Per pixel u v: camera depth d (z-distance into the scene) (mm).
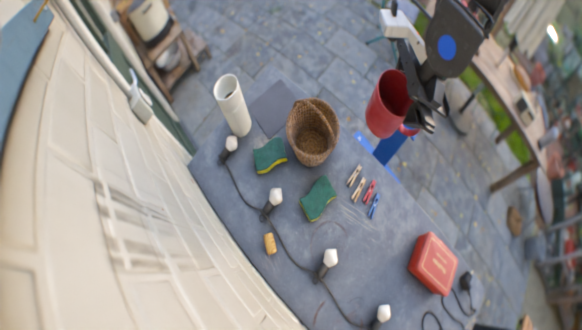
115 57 623
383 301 485
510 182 1072
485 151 1490
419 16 2153
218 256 353
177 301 153
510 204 1269
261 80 742
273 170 626
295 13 2152
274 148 620
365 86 1757
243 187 613
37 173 52
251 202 597
